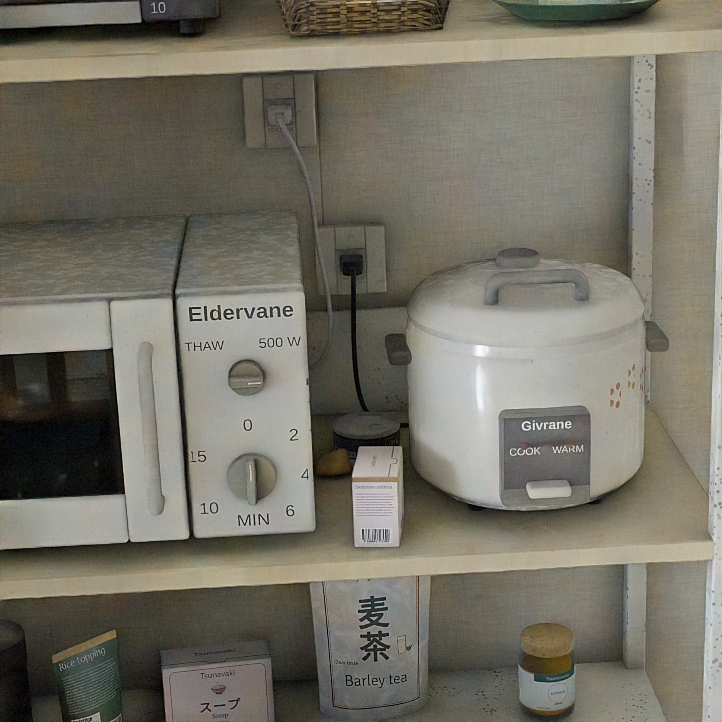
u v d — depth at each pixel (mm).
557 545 1682
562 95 1980
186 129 1968
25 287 1656
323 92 1964
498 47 1519
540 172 2007
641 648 2169
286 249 1761
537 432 1669
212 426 1649
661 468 1863
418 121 1980
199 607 2157
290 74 1943
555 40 1520
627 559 1682
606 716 2067
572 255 2041
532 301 1688
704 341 2084
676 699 2237
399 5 1563
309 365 2042
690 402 2108
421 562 1671
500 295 1704
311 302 2041
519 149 1997
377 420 1949
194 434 1650
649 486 1816
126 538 1681
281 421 1651
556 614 2188
